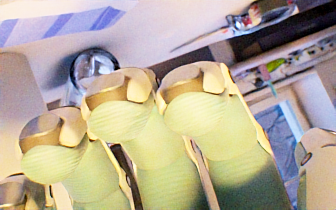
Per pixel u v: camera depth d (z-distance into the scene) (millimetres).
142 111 102
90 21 403
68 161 100
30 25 357
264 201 120
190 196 130
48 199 117
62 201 434
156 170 133
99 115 100
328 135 140
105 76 107
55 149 99
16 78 454
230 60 2668
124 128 100
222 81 105
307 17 3570
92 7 374
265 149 128
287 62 3192
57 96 812
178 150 133
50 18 360
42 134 99
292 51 2908
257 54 2785
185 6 573
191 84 97
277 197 121
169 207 129
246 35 3390
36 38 384
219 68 113
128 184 139
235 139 121
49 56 540
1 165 419
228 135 119
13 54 465
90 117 102
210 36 810
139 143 125
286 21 3511
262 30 3436
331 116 3587
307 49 3109
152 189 133
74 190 128
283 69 3196
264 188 121
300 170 128
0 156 421
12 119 434
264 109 3727
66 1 347
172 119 99
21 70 465
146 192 134
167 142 128
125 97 100
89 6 370
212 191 3124
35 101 462
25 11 337
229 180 125
